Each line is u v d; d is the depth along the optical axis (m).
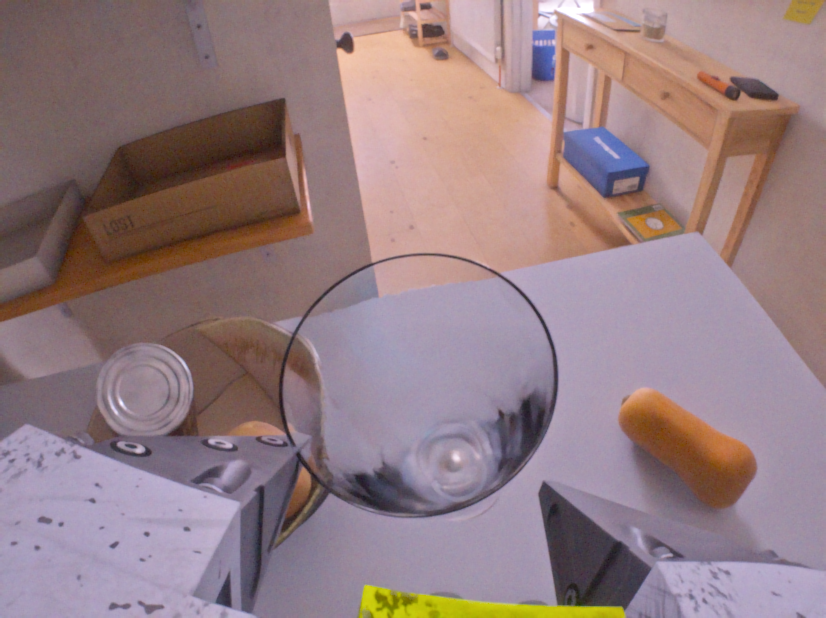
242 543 0.070
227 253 0.508
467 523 0.356
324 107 0.637
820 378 1.072
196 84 0.563
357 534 0.357
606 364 0.444
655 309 0.483
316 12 0.538
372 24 4.251
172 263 0.497
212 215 0.492
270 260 0.795
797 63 0.932
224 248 0.502
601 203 1.708
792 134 1.002
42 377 0.490
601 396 0.421
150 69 0.527
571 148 1.843
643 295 0.498
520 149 2.334
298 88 0.608
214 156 0.611
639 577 0.069
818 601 0.060
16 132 0.517
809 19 0.883
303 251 0.804
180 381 0.324
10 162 0.541
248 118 0.586
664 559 0.071
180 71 0.543
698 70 1.088
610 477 0.367
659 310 0.481
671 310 0.480
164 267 0.498
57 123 0.530
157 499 0.061
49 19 0.442
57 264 0.502
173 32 0.503
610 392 0.423
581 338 0.468
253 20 0.524
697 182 1.464
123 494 0.059
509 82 2.796
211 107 0.592
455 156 2.326
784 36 0.943
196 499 0.063
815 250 1.021
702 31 1.189
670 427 0.341
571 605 0.089
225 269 0.790
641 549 0.076
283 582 0.332
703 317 0.468
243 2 0.503
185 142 0.585
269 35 0.544
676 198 1.609
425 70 3.194
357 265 0.853
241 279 0.813
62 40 0.461
